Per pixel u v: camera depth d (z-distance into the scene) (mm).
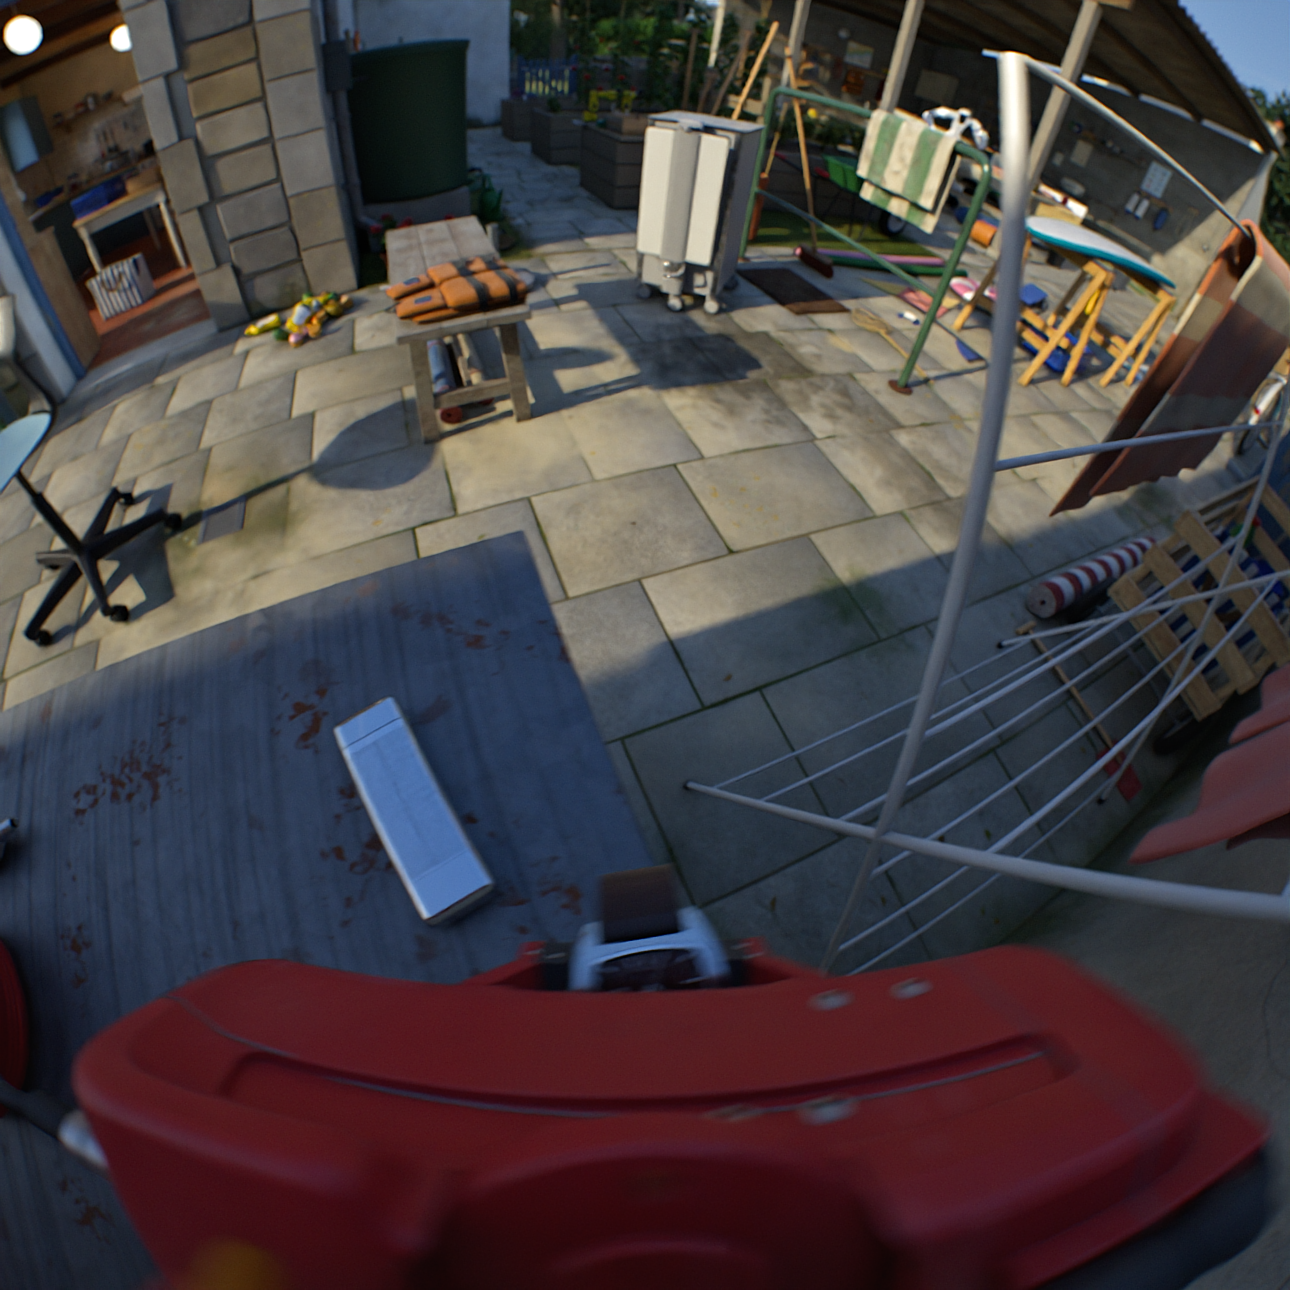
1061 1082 57
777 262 2918
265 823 314
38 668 1060
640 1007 98
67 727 315
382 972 278
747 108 2362
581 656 1305
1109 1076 54
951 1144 51
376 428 1704
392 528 1464
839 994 97
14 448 824
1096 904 843
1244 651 966
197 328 2149
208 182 1503
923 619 1479
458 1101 67
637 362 2043
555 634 421
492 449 1678
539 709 386
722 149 1649
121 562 1300
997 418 262
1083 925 794
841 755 1233
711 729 1238
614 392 1909
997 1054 72
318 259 2103
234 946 266
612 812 352
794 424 1914
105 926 246
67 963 221
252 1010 76
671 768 1179
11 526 1326
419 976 281
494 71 5153
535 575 450
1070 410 2424
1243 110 2303
